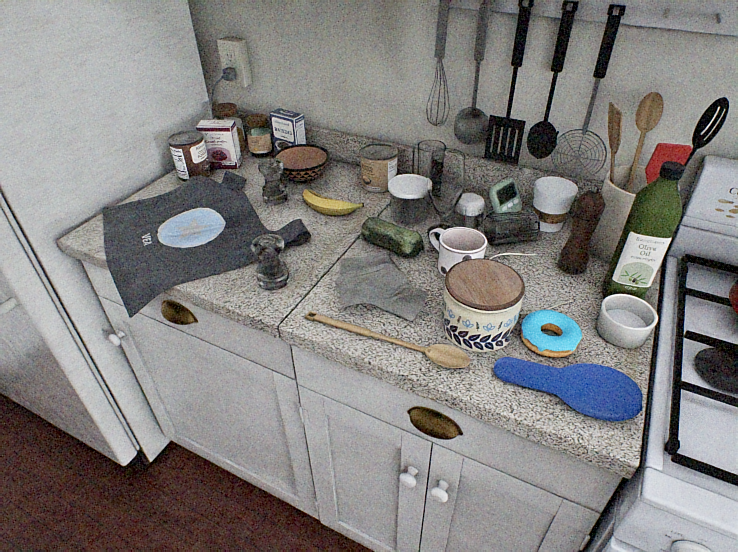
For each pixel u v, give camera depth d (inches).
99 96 44.50
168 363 51.56
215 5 51.20
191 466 66.16
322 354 34.73
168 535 59.33
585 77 39.32
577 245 37.78
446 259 38.05
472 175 48.08
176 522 60.51
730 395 30.75
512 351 33.18
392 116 49.20
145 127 49.81
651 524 26.75
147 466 66.23
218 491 63.47
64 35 40.27
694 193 38.00
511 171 45.99
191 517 60.96
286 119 51.20
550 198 41.28
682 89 36.76
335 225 44.94
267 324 35.70
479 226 44.50
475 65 42.71
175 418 60.07
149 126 50.20
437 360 32.46
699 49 34.92
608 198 37.82
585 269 39.66
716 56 34.69
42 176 41.99
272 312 36.39
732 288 34.95
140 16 45.81
